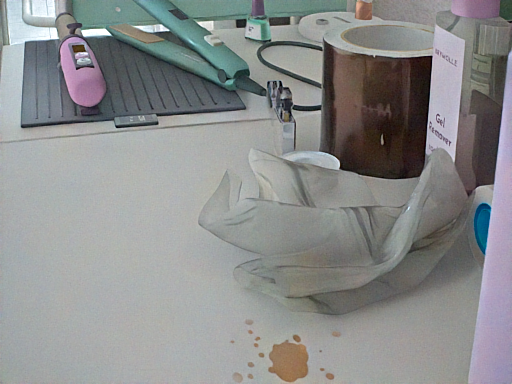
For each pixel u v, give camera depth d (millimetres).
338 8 1182
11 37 4033
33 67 973
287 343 502
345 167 718
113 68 965
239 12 1153
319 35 1061
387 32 751
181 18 945
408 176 706
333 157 707
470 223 587
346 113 700
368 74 676
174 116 839
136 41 1015
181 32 930
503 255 128
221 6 1144
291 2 1163
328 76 708
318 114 846
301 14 1174
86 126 816
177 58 950
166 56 967
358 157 707
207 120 829
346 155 714
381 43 755
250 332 513
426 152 671
